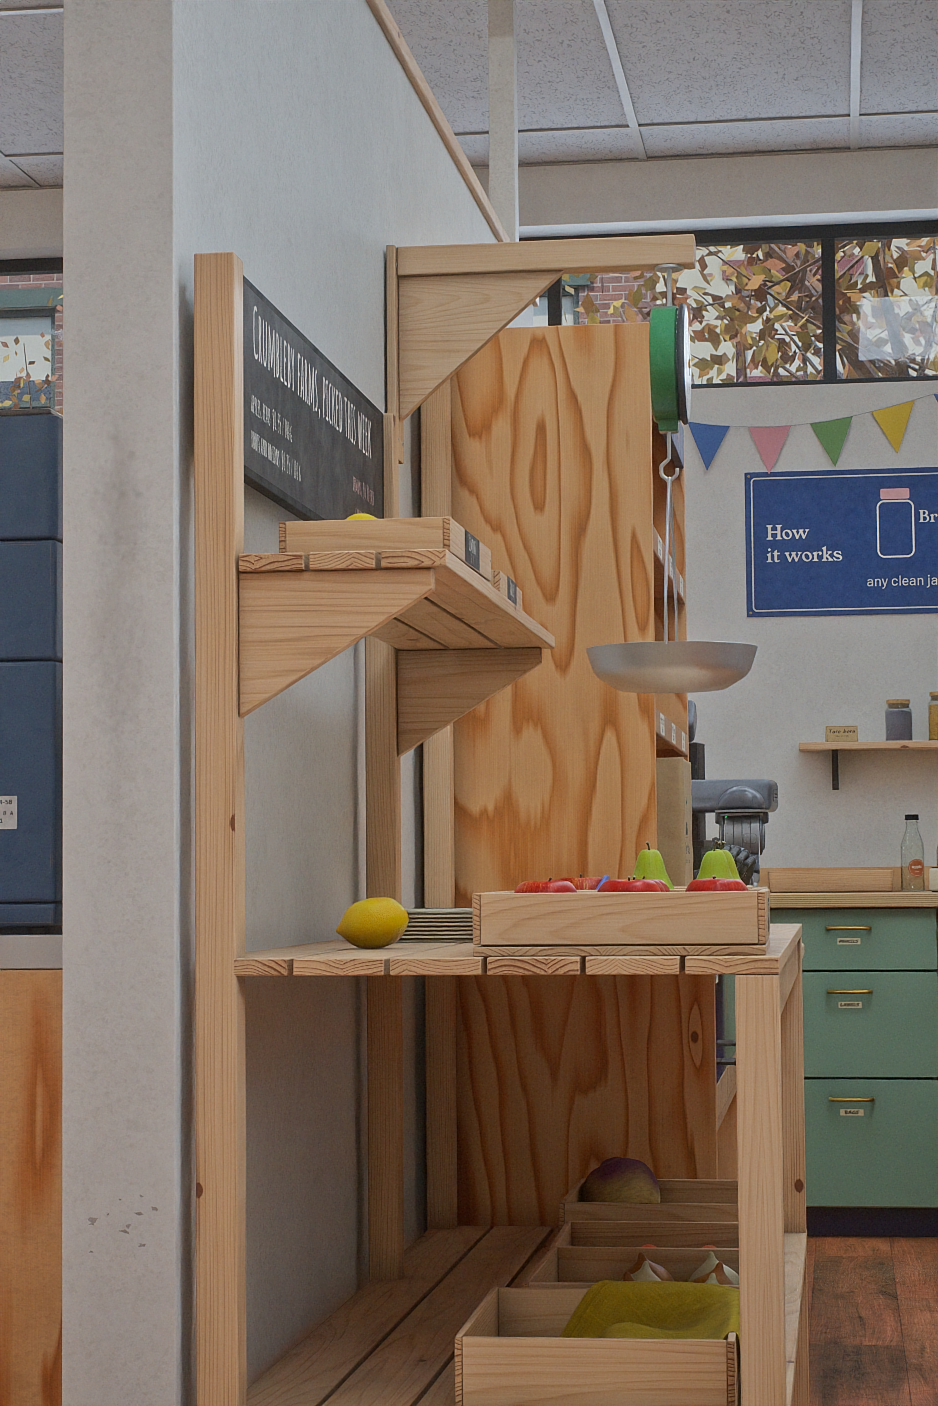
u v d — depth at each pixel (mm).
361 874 3744
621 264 3975
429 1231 4128
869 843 7437
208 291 2743
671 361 3889
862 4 6296
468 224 4973
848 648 7479
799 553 7509
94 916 2703
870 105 7131
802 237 7705
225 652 2716
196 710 2717
